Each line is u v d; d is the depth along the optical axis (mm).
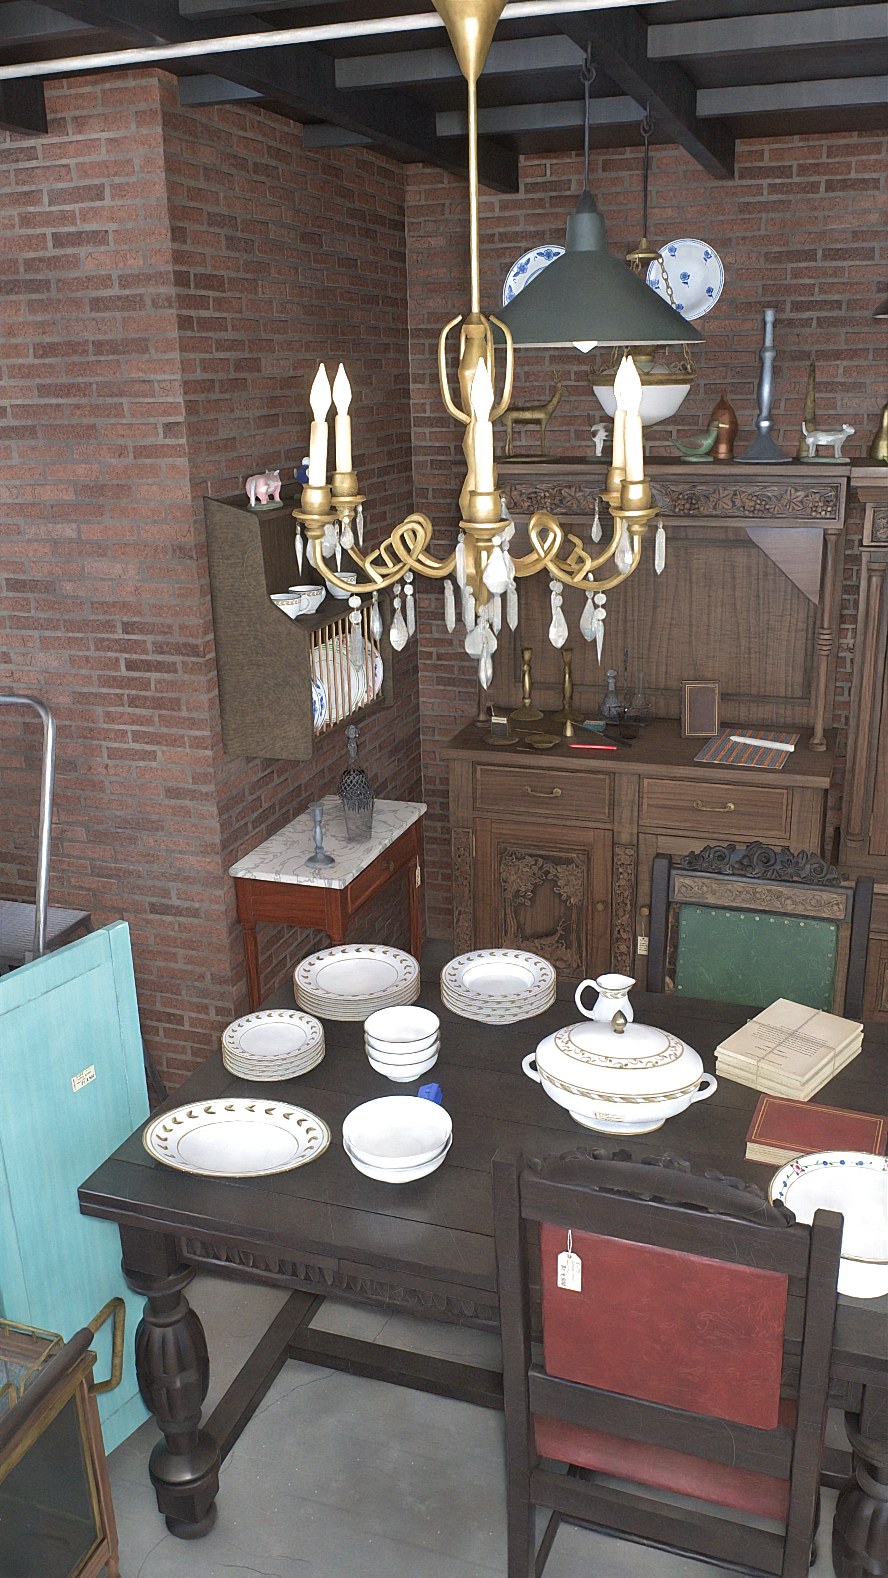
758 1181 1931
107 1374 2318
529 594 4000
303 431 3270
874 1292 1681
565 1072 2028
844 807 3579
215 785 2991
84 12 1748
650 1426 1669
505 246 3736
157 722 2975
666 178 3534
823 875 2429
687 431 3727
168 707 2949
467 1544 2177
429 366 3916
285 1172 1981
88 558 2900
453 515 4041
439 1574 2122
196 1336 2078
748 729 3838
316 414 1513
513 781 3705
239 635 2891
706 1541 1710
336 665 3227
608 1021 2113
